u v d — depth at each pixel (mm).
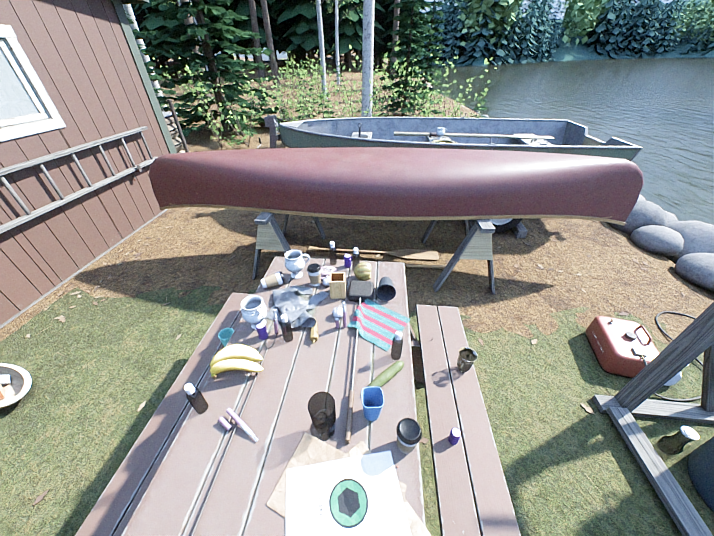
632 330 1828
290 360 1047
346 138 2919
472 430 1121
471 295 2373
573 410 1601
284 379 986
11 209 2251
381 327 1156
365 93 6375
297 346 1097
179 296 2445
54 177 2536
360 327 1140
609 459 1407
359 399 923
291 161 2133
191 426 867
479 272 2616
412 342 1513
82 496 1336
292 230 3327
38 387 1791
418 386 1737
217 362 947
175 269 2764
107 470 1419
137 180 3409
